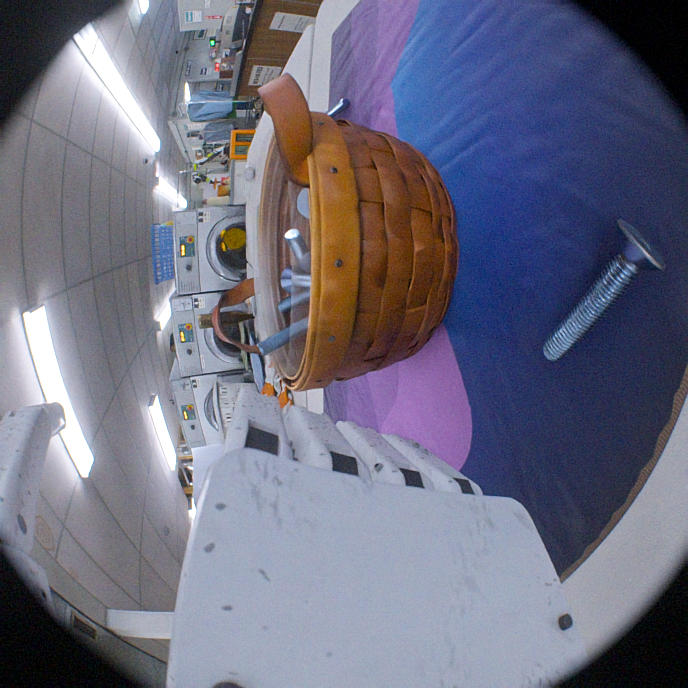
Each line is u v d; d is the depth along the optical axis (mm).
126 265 3223
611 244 84
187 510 4419
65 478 1233
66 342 1622
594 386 99
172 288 6815
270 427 72
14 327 955
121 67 1682
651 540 58
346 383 367
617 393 88
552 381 120
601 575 77
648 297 72
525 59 87
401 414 256
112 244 2670
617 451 85
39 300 1245
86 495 1436
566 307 110
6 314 875
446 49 130
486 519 56
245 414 73
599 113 68
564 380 114
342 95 281
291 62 481
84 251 1947
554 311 116
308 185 110
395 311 140
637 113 52
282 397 725
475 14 96
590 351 100
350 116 272
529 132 105
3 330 845
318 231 111
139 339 3723
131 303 3441
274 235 262
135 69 2078
